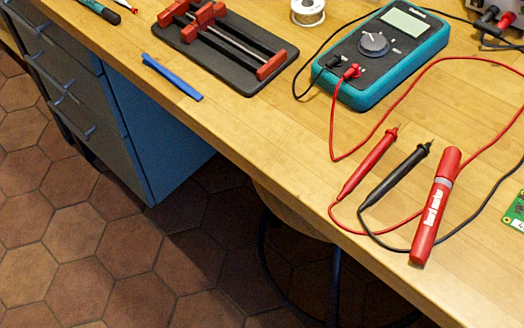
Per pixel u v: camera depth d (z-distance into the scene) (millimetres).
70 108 1473
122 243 1563
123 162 1357
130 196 1657
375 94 721
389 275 605
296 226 977
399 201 643
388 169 672
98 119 1308
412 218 625
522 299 552
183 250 1513
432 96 727
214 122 771
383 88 726
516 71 722
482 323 546
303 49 825
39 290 1522
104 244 1572
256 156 722
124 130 1234
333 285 1057
